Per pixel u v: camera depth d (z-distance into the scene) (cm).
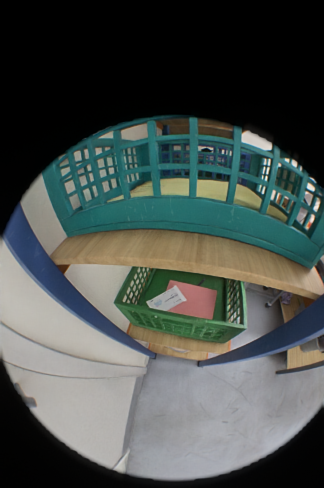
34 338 12.3
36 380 9.9
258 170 17.6
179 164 6.5
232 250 10.9
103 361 37.5
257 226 9.4
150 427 64.8
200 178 27.1
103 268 33.8
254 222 9.2
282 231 8.5
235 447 44.0
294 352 72.5
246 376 85.7
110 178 7.8
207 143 15.0
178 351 79.6
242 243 11.7
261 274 9.3
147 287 60.5
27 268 8.0
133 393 68.4
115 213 11.6
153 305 53.9
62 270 16.8
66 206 10.0
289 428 35.6
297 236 7.9
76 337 25.1
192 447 51.3
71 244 13.7
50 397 11.8
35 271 9.6
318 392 46.0
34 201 6.2
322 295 7.6
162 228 12.8
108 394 38.7
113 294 41.9
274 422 50.3
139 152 19.4
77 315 20.6
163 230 13.0
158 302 54.4
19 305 9.2
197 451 47.8
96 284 31.9
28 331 11.0
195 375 90.7
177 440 57.0
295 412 46.8
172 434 61.0
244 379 84.4
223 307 55.1
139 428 63.4
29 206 5.7
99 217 12.1
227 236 11.7
